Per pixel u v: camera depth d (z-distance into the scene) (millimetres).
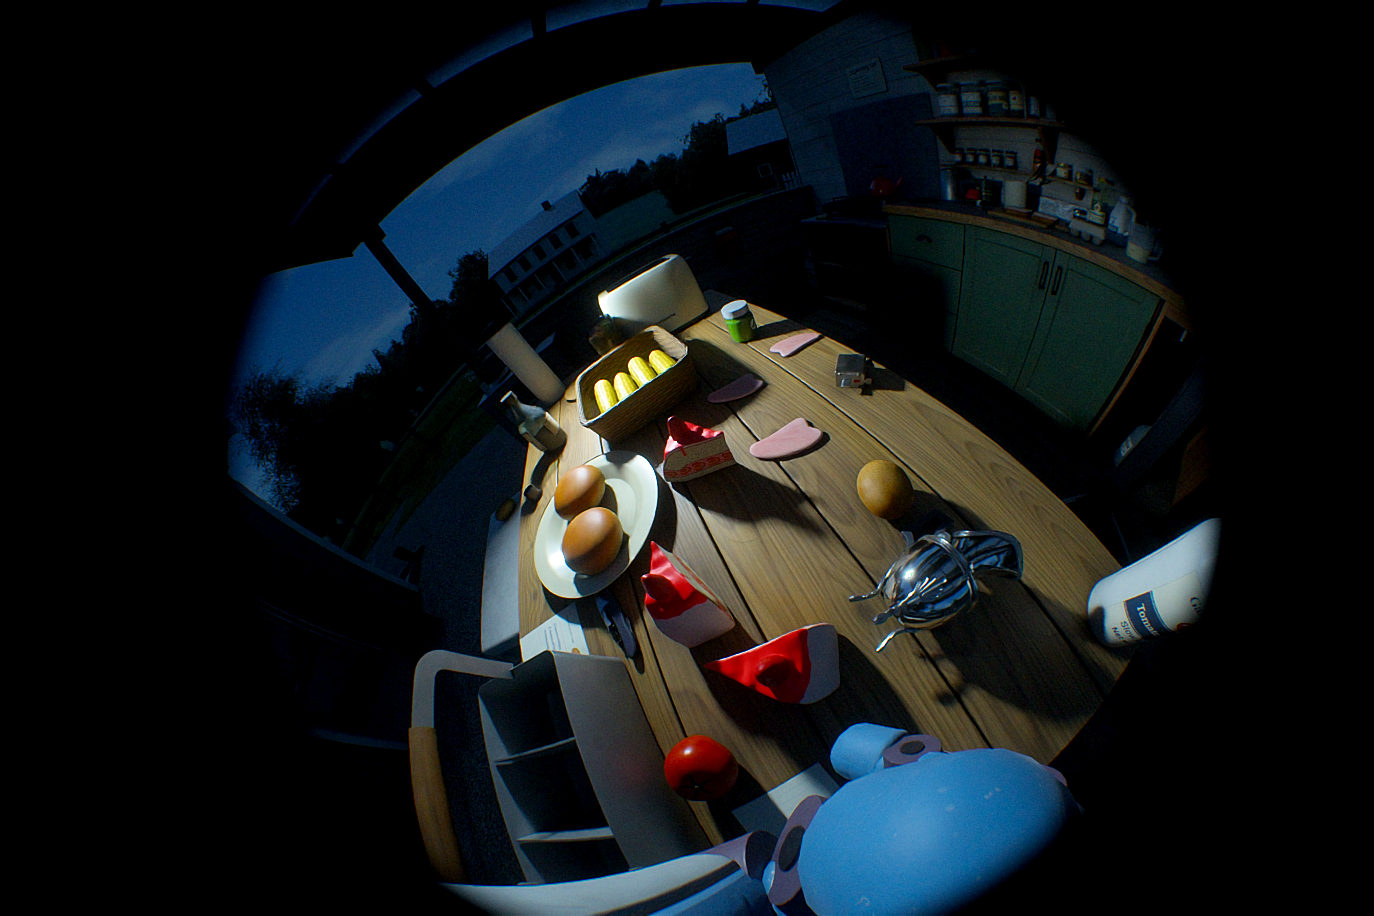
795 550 301
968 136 568
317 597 821
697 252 1984
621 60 717
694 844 128
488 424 4033
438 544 2508
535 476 596
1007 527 216
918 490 282
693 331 711
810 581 276
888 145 976
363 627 1174
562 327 1963
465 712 1132
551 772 193
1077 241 363
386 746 801
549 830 123
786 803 152
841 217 1357
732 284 2291
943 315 1171
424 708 106
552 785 179
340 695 1306
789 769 174
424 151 610
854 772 50
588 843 140
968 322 1054
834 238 1754
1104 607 107
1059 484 781
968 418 1150
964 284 935
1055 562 171
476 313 32442
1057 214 495
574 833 112
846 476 327
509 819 111
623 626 305
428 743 86
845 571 268
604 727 186
